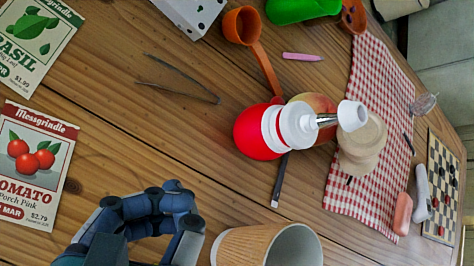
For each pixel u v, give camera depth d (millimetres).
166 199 223
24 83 334
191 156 447
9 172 314
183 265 184
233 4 526
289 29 597
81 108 371
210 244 446
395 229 700
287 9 525
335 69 663
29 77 338
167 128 432
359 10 738
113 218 202
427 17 2395
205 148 461
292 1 509
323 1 542
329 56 657
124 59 409
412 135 839
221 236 447
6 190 310
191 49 469
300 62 601
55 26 360
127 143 398
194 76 466
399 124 796
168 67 440
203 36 484
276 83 539
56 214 339
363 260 646
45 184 335
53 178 341
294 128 411
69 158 354
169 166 427
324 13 498
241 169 492
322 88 629
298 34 610
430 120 936
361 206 656
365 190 671
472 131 2490
